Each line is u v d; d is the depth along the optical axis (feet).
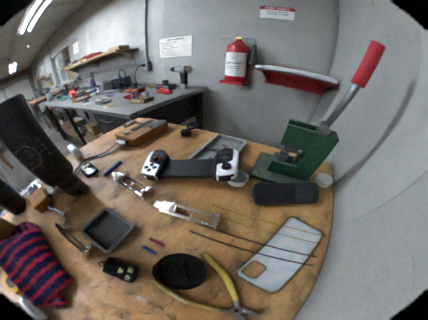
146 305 0.345
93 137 5.570
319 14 1.052
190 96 3.217
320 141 0.724
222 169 0.914
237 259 0.600
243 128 4.030
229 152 1.050
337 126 1.348
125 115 1.999
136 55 3.349
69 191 0.732
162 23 2.273
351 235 0.495
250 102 3.369
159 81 3.879
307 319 0.192
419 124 0.265
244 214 0.814
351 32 0.746
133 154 1.234
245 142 1.326
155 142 1.383
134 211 0.805
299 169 0.929
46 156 0.523
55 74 5.904
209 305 0.373
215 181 1.023
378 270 0.189
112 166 1.066
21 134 0.364
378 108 0.611
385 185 0.440
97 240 0.598
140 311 0.303
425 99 0.194
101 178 0.996
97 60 3.863
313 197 0.857
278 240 0.674
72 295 0.260
